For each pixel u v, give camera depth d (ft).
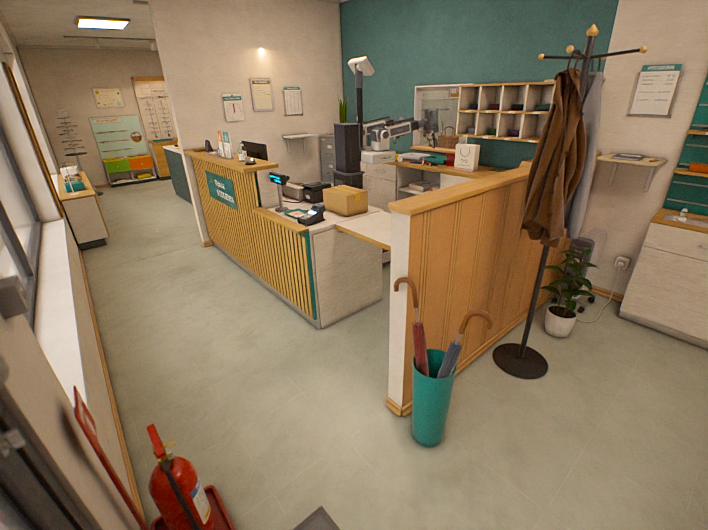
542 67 8.639
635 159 7.165
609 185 8.293
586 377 6.525
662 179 7.477
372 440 5.456
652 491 4.551
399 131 9.496
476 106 9.937
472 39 9.782
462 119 10.128
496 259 6.345
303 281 7.748
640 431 5.409
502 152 10.150
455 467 5.008
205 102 11.370
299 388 6.490
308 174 14.875
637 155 7.532
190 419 5.879
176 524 3.793
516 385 6.411
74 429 3.113
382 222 7.440
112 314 8.901
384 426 5.688
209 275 10.812
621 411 5.779
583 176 5.236
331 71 13.990
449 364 4.521
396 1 11.297
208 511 4.135
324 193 8.219
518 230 6.551
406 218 4.362
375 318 8.504
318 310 7.956
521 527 4.246
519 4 8.575
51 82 19.843
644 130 7.461
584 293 7.322
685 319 7.076
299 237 7.252
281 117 13.260
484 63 9.738
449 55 10.477
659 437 5.291
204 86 11.193
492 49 9.446
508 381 6.509
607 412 5.775
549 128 4.810
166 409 6.078
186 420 5.860
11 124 8.528
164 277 10.758
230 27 11.105
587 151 5.132
